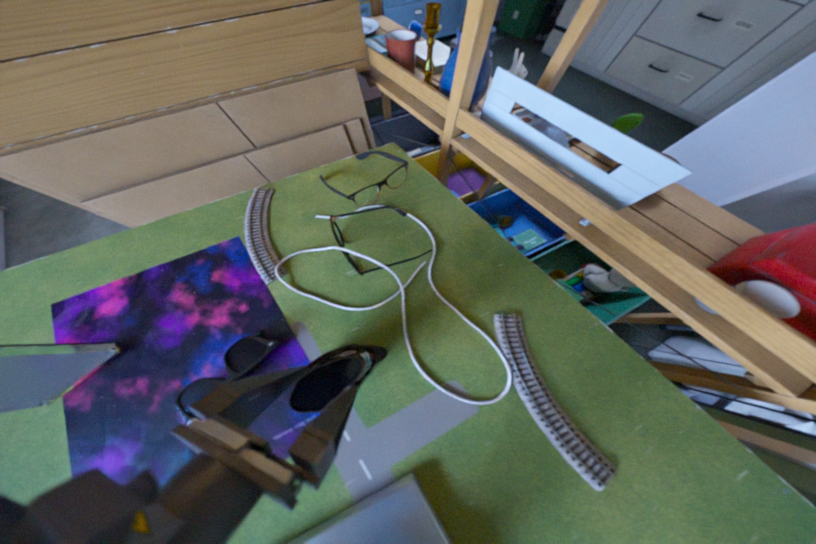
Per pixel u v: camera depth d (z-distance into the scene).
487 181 0.854
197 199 0.609
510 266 0.348
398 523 0.216
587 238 0.392
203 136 0.506
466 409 0.268
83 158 0.448
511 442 0.255
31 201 1.281
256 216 0.384
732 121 0.810
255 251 0.355
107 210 0.535
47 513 0.077
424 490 0.237
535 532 0.224
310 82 0.509
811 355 0.253
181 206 0.605
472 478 0.241
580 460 0.244
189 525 0.116
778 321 0.260
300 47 0.484
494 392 0.276
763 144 0.658
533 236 1.145
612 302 0.871
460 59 0.363
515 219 1.215
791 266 0.287
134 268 0.348
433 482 0.240
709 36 1.299
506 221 1.171
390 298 0.322
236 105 0.486
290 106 0.532
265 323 0.311
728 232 0.396
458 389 0.277
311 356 0.294
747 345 0.316
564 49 0.432
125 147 0.463
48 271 0.346
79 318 0.315
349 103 0.586
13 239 1.173
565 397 0.273
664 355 0.871
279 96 0.506
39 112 0.404
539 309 0.319
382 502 0.223
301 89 0.513
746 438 0.319
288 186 0.419
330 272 0.344
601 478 0.238
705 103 1.459
